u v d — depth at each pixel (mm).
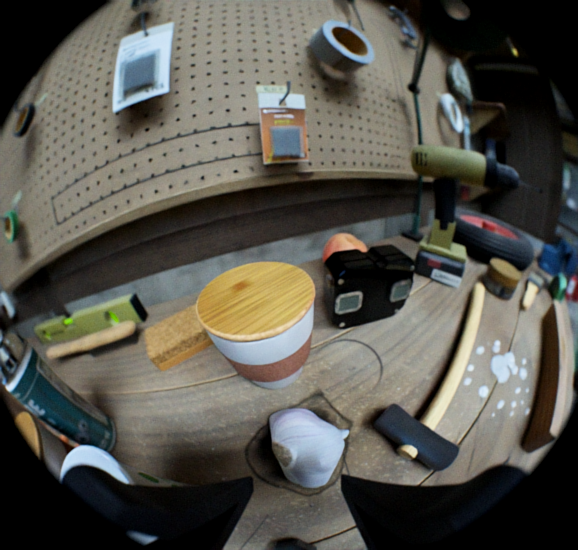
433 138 364
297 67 191
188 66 133
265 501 54
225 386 163
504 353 108
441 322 196
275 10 103
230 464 85
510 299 176
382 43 183
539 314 108
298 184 326
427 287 269
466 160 164
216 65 150
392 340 194
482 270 275
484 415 64
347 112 259
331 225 391
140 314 245
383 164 337
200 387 159
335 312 203
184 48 109
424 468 53
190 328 201
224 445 102
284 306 115
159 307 290
